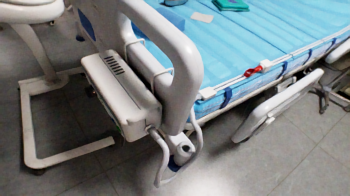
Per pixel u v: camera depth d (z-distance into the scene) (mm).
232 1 1056
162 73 444
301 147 1205
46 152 979
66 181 897
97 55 516
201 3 1087
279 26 1013
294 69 906
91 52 1586
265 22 1007
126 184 934
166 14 786
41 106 1168
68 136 1062
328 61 1052
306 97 1545
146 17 352
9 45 1526
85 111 1190
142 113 421
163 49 346
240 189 984
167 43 326
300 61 860
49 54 1512
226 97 619
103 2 490
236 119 1297
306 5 1234
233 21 972
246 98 751
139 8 365
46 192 854
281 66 773
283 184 1024
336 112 1474
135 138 493
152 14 353
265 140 1211
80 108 1200
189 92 358
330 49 1123
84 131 1098
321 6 1201
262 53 792
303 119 1374
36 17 247
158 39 343
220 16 978
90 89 523
